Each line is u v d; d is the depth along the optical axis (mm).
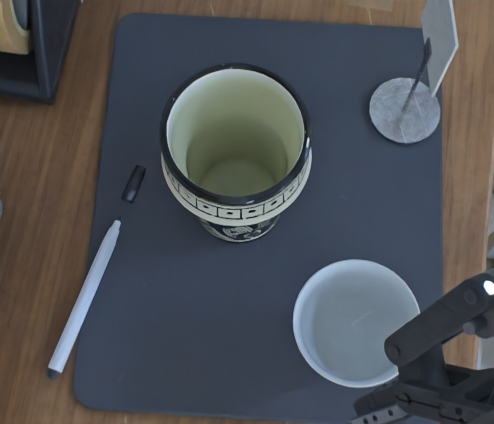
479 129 570
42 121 572
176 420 515
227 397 516
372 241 544
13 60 561
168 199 553
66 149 566
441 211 550
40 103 576
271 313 531
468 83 580
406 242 544
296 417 512
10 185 559
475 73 582
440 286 536
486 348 1228
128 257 541
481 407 290
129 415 516
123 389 517
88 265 540
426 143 564
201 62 581
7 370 524
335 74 579
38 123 571
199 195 433
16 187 558
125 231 546
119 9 597
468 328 290
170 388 518
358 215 549
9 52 562
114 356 523
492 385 313
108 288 536
